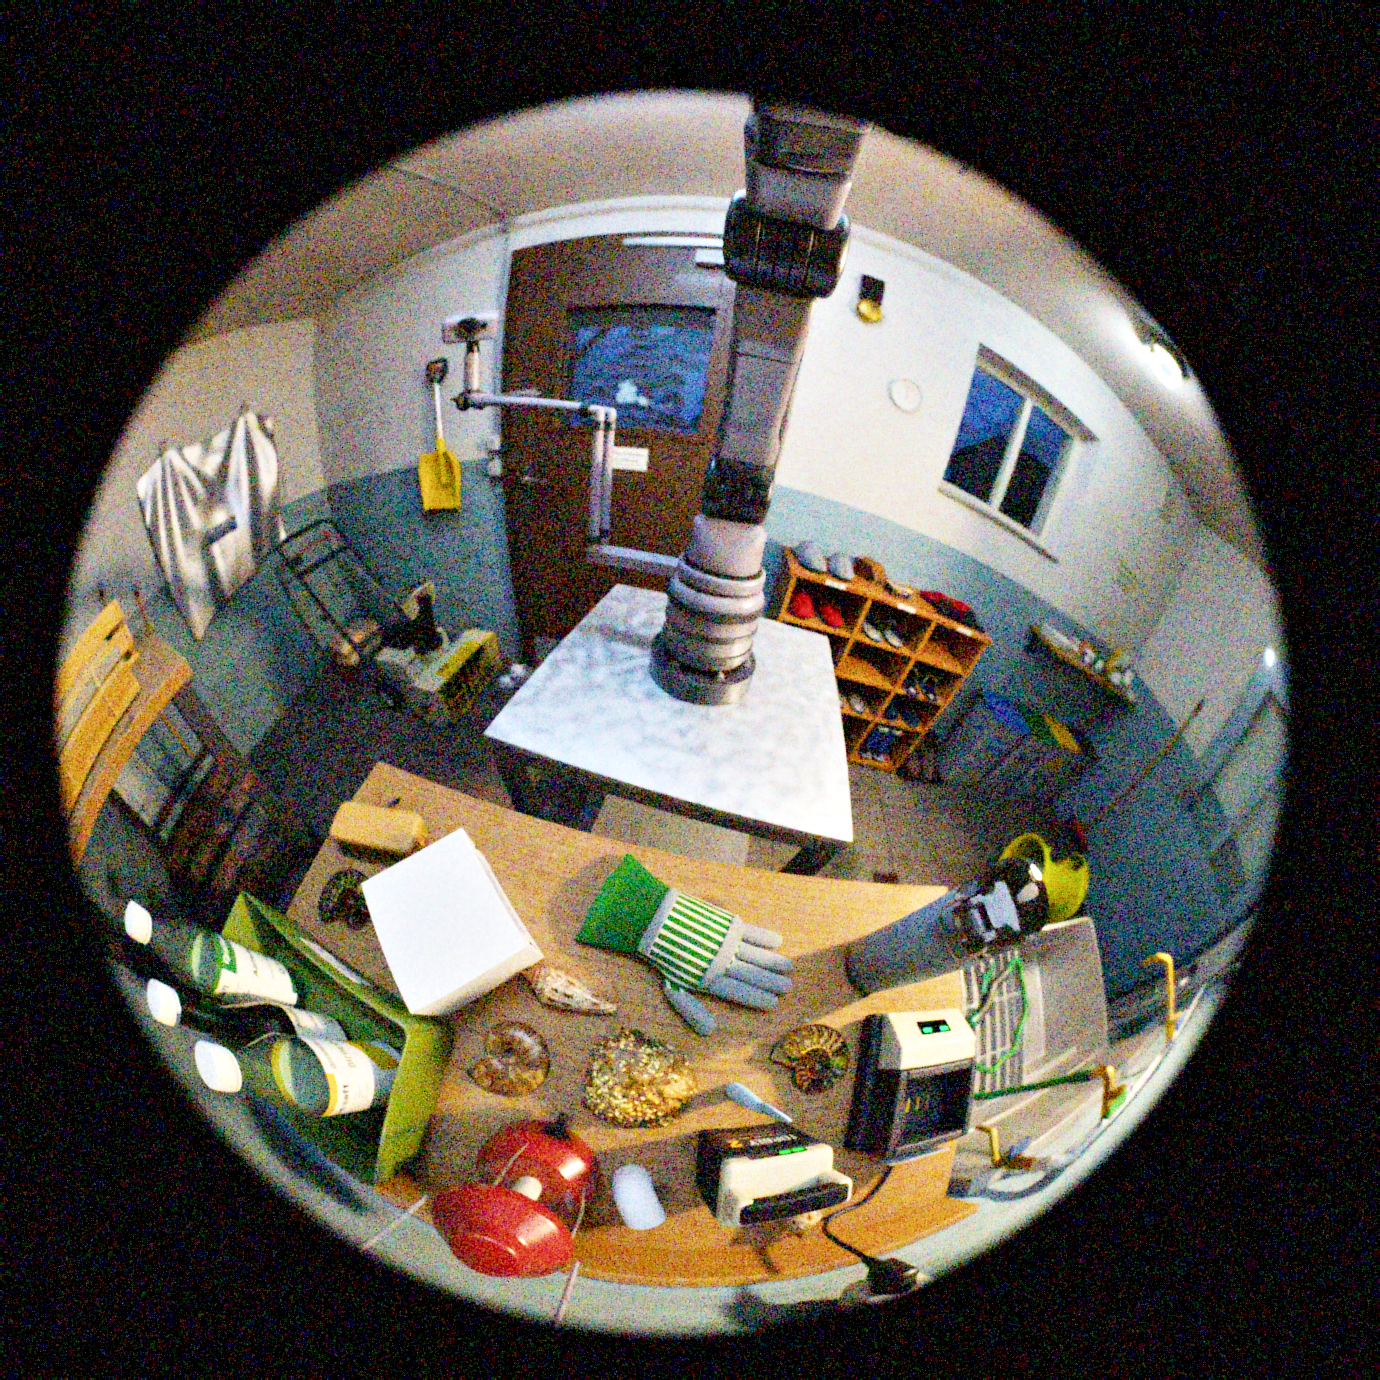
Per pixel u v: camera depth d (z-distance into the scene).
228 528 0.702
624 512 1.293
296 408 0.775
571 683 0.618
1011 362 0.503
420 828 0.382
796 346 0.176
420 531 1.499
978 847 1.407
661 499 1.235
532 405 0.408
